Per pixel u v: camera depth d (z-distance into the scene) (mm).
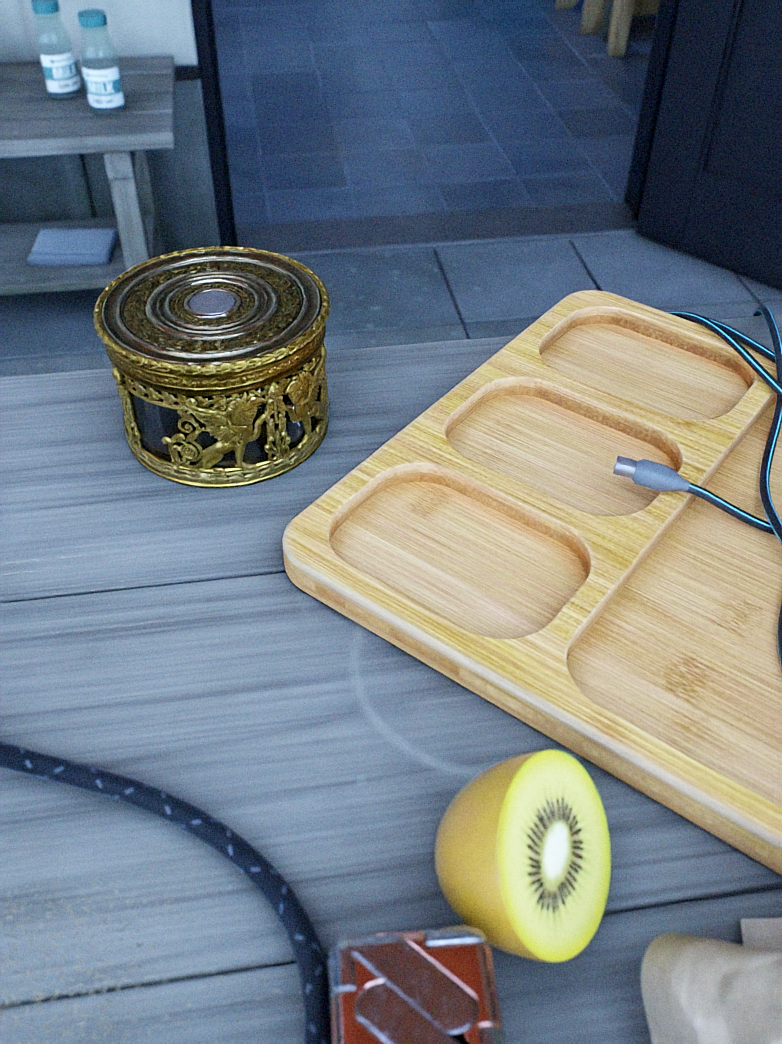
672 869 300
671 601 372
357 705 344
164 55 1772
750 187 1925
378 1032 227
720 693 341
